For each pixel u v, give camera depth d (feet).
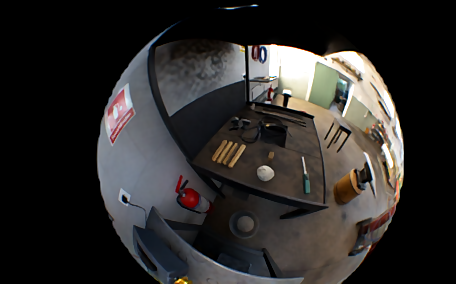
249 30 0.860
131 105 0.350
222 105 2.221
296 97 12.653
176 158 1.662
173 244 0.642
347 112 9.356
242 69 2.721
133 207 0.531
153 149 1.069
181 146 1.305
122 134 0.347
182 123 1.319
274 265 1.066
